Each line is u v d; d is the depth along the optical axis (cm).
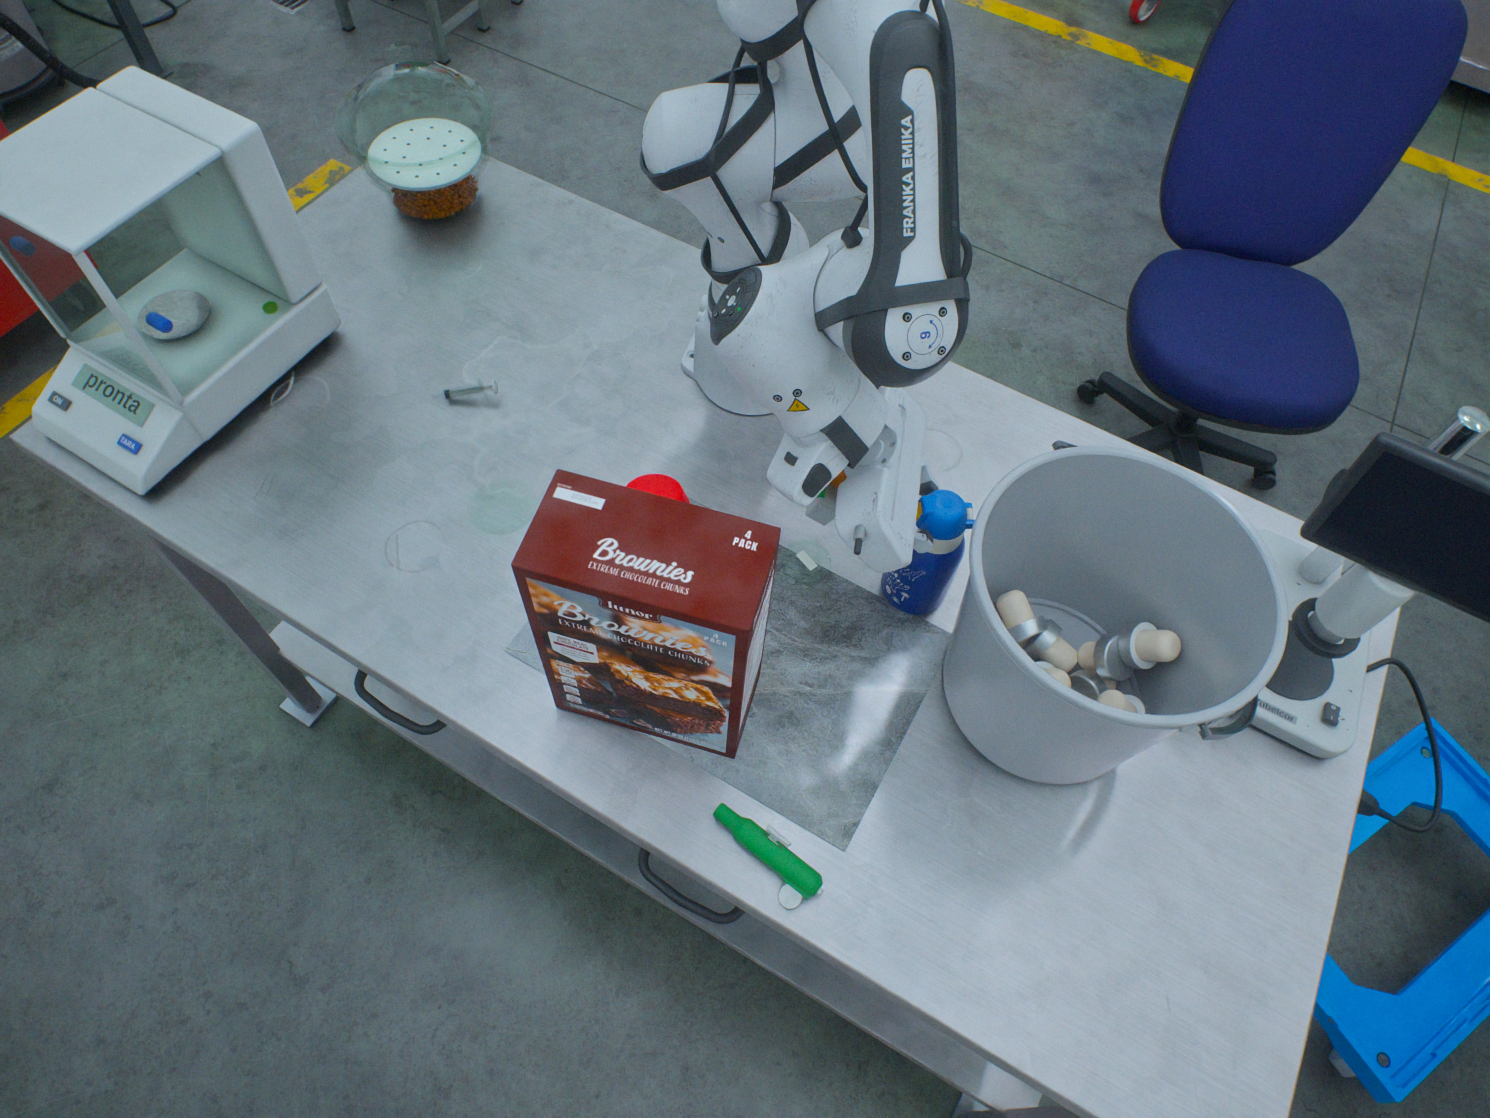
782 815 92.0
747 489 112.5
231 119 97.1
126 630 190.5
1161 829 93.1
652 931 165.6
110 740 178.3
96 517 204.3
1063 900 89.0
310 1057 152.2
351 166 271.0
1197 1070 81.7
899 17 63.2
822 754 95.4
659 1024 157.7
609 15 319.9
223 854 168.4
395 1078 151.3
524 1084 151.9
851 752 95.6
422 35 308.1
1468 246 279.4
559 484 76.8
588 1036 156.2
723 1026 158.1
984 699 87.2
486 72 298.8
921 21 63.1
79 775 174.4
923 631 103.4
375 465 111.5
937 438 118.2
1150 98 311.1
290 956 160.1
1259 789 95.8
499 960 161.7
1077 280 261.3
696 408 118.7
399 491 109.8
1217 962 86.6
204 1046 152.1
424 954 161.5
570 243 133.6
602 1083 152.6
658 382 120.7
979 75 312.5
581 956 162.8
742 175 90.4
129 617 192.1
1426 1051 146.0
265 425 113.8
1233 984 85.6
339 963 160.0
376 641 99.5
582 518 75.1
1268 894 90.2
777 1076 154.5
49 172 91.4
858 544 83.2
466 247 132.1
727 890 88.0
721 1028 157.9
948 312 70.3
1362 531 82.6
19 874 164.5
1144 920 88.3
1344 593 88.0
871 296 69.1
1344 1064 153.6
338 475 110.5
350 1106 148.9
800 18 68.6
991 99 305.5
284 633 167.1
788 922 86.7
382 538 106.3
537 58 304.3
